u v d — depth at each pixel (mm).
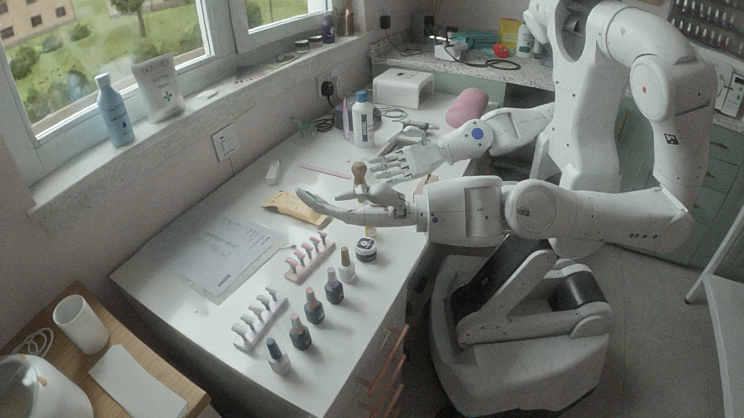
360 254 719
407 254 746
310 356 563
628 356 1233
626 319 1381
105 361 489
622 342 1292
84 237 650
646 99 404
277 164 1016
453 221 478
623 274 1595
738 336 959
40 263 559
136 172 732
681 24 1316
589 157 634
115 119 661
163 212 843
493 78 1381
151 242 797
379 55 1608
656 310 1391
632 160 1438
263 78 1006
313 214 830
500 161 1598
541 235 468
